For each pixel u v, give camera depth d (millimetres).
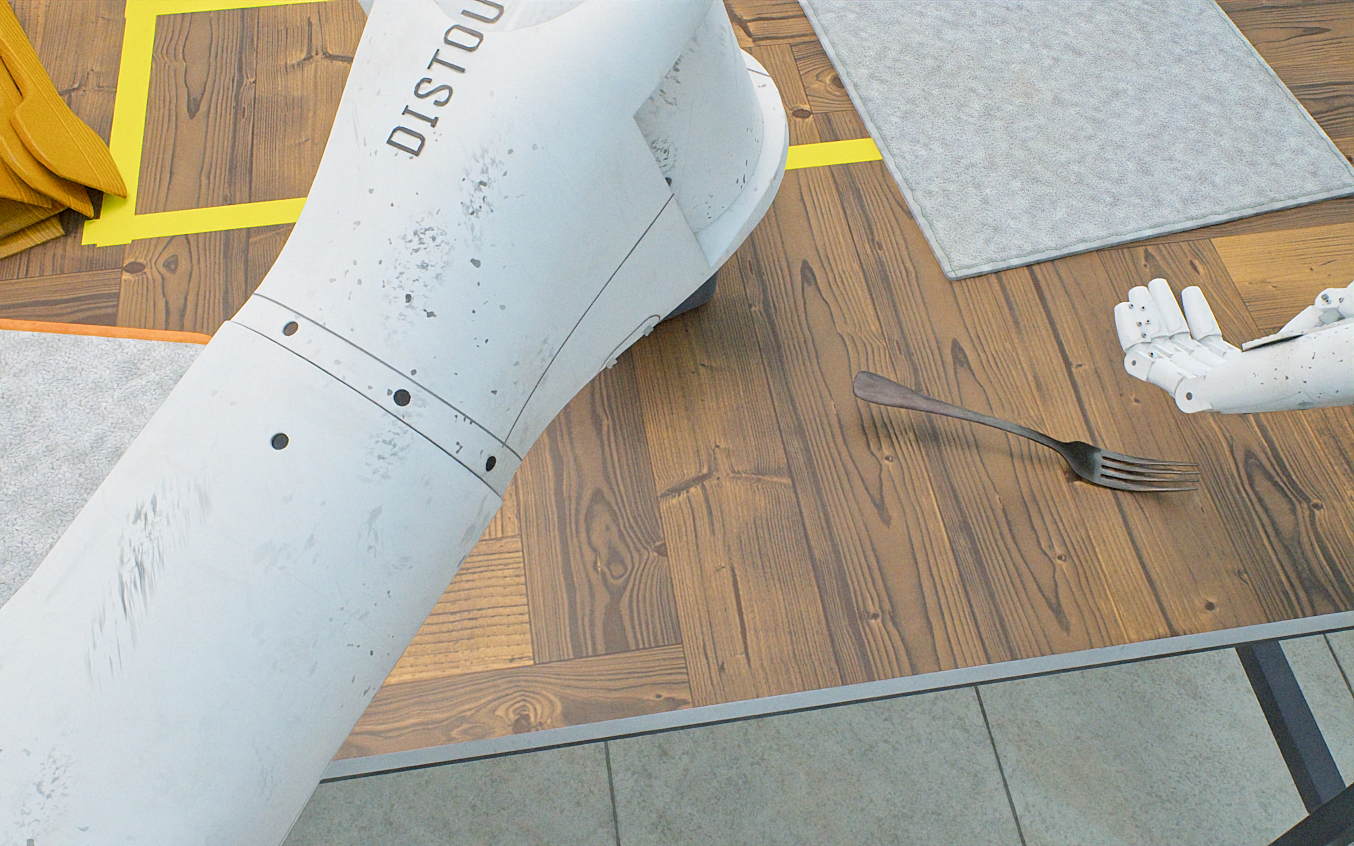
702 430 740
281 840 287
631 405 750
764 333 783
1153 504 716
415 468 278
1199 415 752
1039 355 776
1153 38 944
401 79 288
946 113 894
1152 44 940
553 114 275
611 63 275
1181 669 1530
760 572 687
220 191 845
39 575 273
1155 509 714
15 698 253
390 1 297
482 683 649
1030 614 675
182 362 758
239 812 264
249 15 950
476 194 276
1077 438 741
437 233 277
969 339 782
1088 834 1415
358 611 275
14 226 806
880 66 922
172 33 937
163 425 279
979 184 854
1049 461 731
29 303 788
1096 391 761
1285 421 750
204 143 871
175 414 278
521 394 297
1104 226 833
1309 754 1247
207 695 259
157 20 945
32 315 782
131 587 260
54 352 761
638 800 1429
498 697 644
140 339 768
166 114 887
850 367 768
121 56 922
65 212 832
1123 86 913
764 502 713
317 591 268
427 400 279
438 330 279
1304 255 826
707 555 693
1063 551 698
